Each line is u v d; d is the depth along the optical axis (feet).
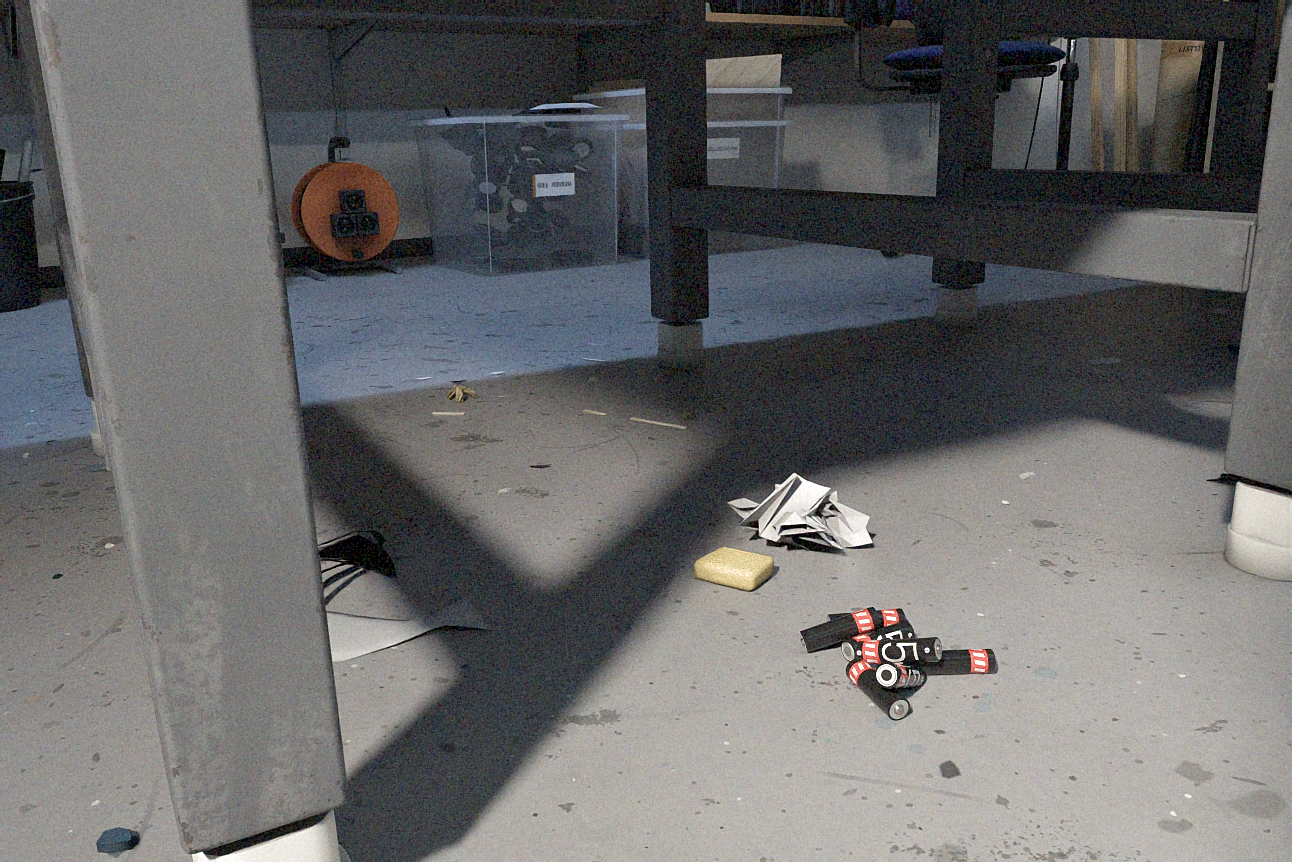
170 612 1.154
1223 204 4.118
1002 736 1.825
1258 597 2.325
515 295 7.017
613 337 5.483
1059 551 2.603
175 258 1.076
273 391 1.155
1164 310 5.820
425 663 2.134
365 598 2.445
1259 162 6.228
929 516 2.859
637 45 10.193
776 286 7.098
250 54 1.069
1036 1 5.228
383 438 3.748
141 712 1.979
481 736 1.869
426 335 5.682
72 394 4.547
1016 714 1.892
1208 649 2.104
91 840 1.618
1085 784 1.687
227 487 1.154
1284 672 2.009
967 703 1.932
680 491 3.112
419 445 3.650
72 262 2.134
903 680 1.876
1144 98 11.991
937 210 3.126
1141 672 2.024
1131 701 1.924
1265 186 2.275
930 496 3.012
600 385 4.447
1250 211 4.030
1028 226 2.845
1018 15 5.190
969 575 2.479
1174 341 5.007
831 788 1.695
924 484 3.114
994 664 2.013
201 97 1.055
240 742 1.228
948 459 3.340
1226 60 6.299
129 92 1.023
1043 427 3.660
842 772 1.736
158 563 1.136
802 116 11.417
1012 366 4.586
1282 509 2.372
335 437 3.777
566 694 2.001
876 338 5.271
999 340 5.140
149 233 1.059
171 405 1.107
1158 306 5.948
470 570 2.586
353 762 1.802
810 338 5.316
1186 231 2.453
